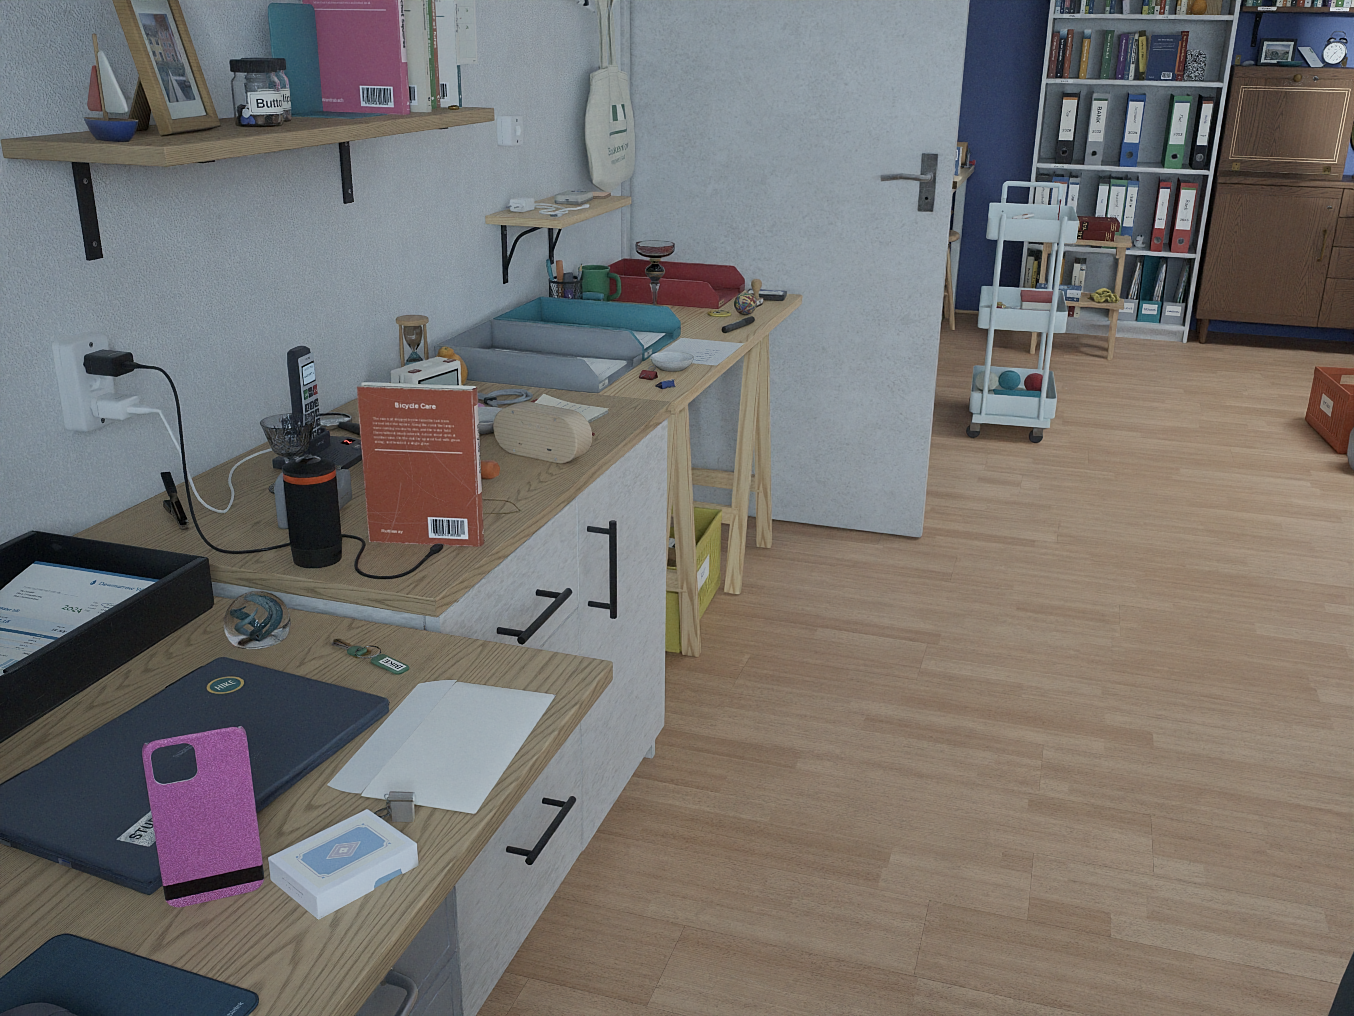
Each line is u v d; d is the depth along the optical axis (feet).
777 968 6.476
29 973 3.019
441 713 4.168
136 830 3.464
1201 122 18.721
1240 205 18.744
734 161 11.281
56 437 5.365
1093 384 17.370
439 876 3.397
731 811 7.770
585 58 10.331
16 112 4.964
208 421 6.311
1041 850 7.443
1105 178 20.281
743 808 7.802
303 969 3.055
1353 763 8.382
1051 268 15.482
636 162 11.556
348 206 7.276
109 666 4.416
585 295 9.986
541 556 5.888
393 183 7.716
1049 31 18.868
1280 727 8.807
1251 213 18.736
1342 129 18.200
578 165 10.461
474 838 3.570
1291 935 6.768
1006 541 11.960
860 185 11.017
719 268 11.056
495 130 8.940
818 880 7.151
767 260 11.493
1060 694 9.204
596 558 6.617
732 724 8.743
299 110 6.451
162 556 4.925
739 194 11.367
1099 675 9.485
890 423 11.659
